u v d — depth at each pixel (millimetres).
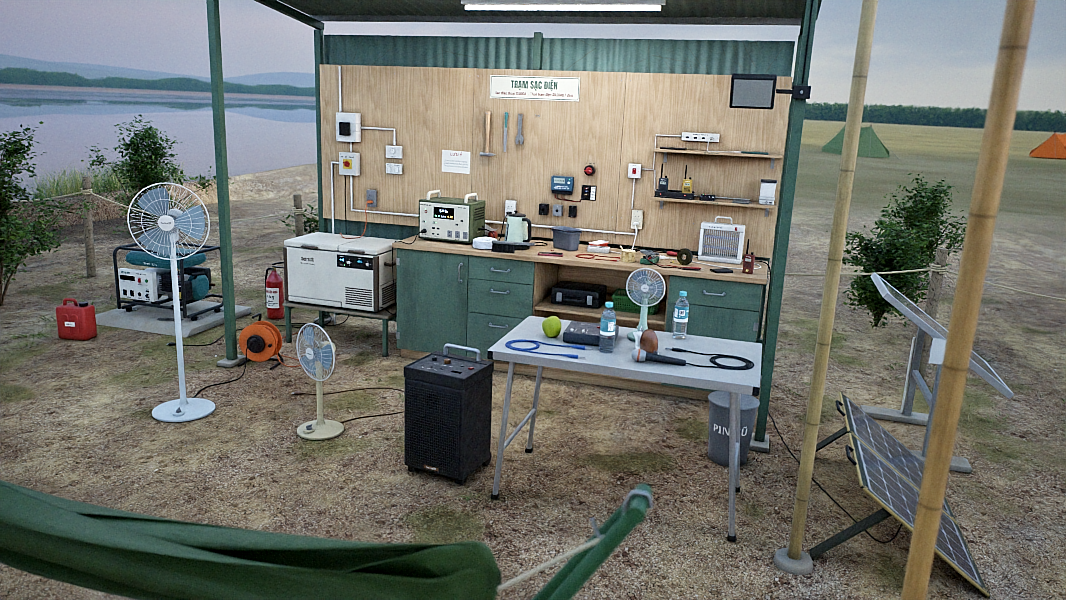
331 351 4051
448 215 5307
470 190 5692
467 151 5633
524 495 3644
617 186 5362
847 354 6031
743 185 5110
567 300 5114
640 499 1504
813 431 3008
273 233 10334
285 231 10525
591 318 5617
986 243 1569
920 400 5098
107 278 7507
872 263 6810
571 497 3643
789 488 3818
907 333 6699
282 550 1909
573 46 5315
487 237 5298
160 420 4299
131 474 3693
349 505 3491
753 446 4223
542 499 3614
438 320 5320
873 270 6461
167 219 4107
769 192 4929
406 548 1750
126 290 6075
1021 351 6299
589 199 5436
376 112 5781
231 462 3854
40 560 2079
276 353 5249
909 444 4395
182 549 1865
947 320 7195
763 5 4652
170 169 9012
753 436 4341
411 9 5422
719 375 3186
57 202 10373
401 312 5393
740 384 3099
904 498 3286
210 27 4739
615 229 5432
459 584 1691
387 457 3976
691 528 3414
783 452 4224
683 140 5162
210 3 4703
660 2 4450
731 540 3320
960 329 1617
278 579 1815
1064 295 8472
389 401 4718
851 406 3988
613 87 5224
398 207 5897
